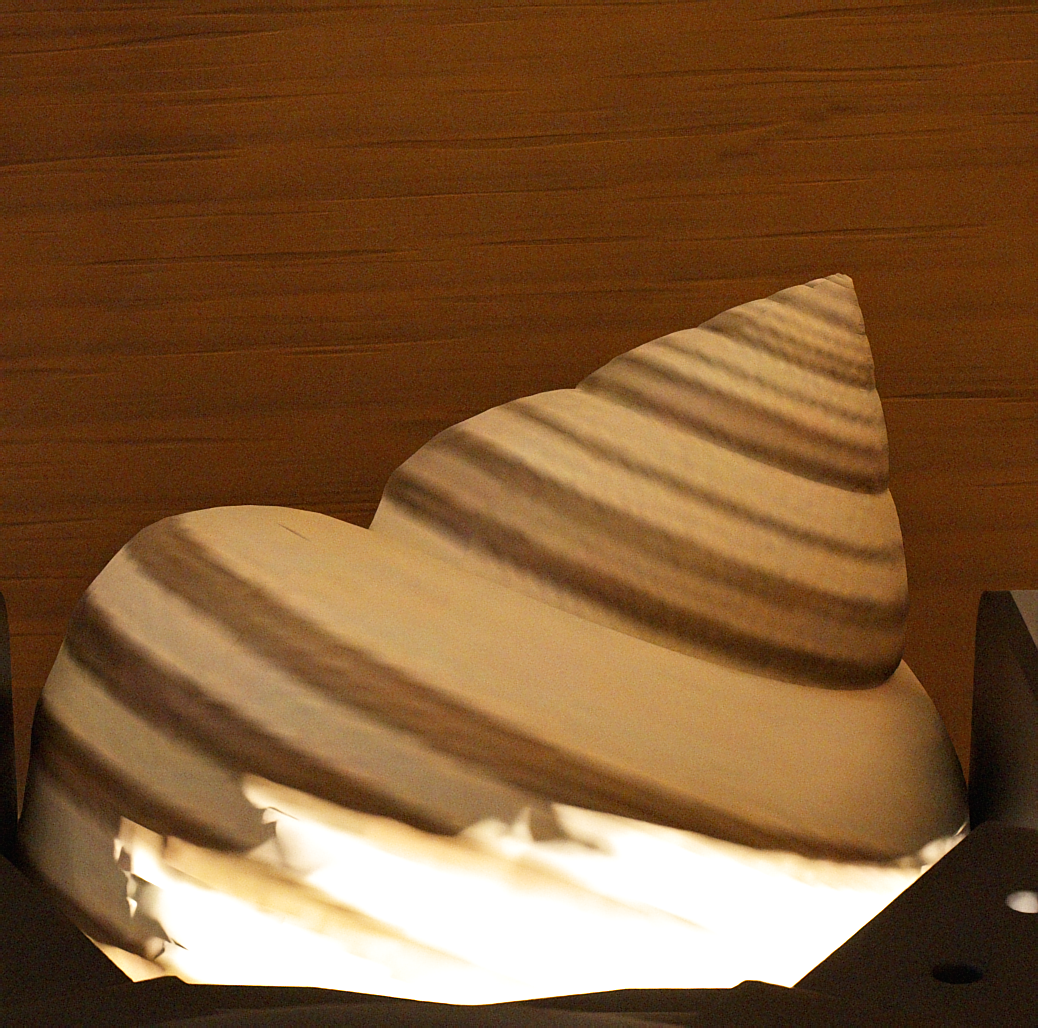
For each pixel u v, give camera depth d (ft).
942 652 0.832
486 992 0.608
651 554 0.645
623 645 0.636
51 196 0.861
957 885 0.467
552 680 0.618
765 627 0.645
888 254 0.838
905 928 0.452
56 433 0.858
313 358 0.852
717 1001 0.412
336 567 0.651
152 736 0.644
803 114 0.842
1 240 0.862
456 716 0.611
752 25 0.844
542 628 0.633
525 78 0.850
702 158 0.844
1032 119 0.836
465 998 0.609
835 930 0.621
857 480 0.671
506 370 0.847
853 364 0.681
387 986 0.613
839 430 0.671
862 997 0.429
